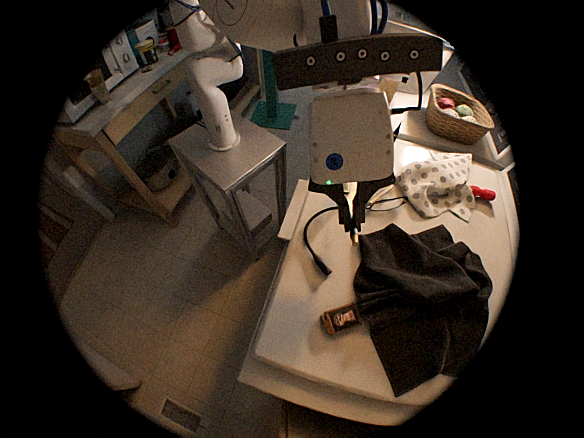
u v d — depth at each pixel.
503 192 0.489
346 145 0.234
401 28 0.516
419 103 0.218
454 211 0.432
